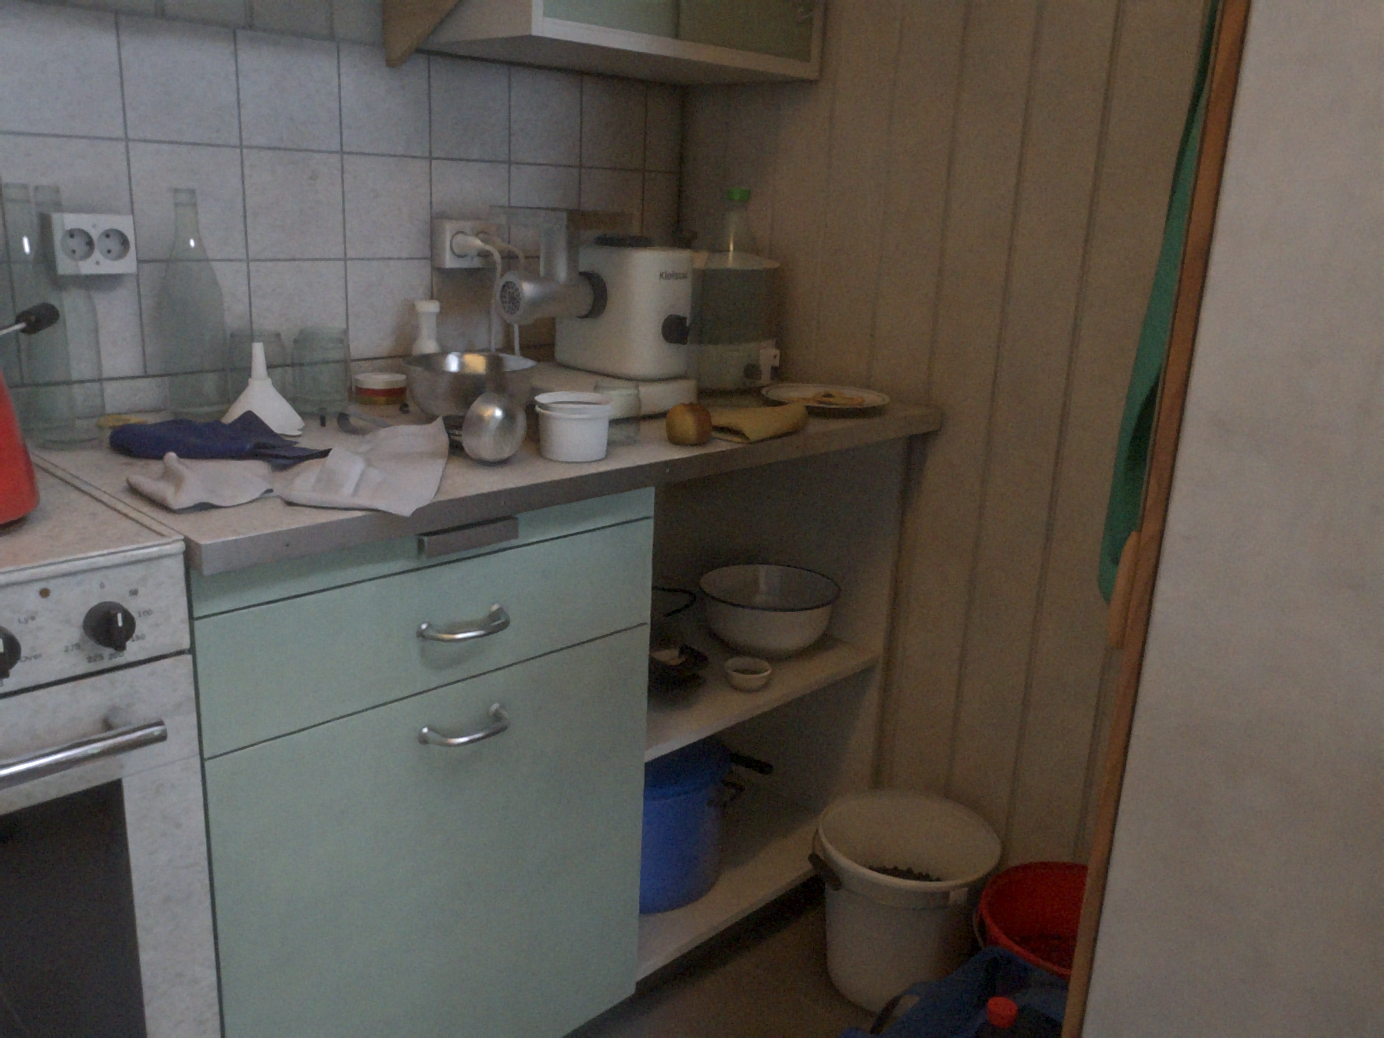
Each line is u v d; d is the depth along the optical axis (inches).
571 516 54.67
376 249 69.24
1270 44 34.98
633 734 61.28
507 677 54.07
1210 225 37.84
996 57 66.98
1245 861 39.66
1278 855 38.84
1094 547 67.76
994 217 68.72
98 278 58.64
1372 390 34.61
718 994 72.71
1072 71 64.04
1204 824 40.45
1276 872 38.98
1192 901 41.23
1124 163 62.89
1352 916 37.51
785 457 62.95
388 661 49.09
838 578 80.36
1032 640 71.73
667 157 84.04
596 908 62.30
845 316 77.38
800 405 64.01
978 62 67.80
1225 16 36.48
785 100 77.87
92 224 56.43
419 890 53.15
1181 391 39.36
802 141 77.46
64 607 38.61
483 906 56.28
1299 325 35.71
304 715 46.76
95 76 56.50
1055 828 72.68
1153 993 42.88
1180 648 40.01
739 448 60.05
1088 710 69.76
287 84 63.25
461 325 74.70
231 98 61.31
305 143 64.70
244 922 46.93
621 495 56.70
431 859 53.25
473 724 53.23
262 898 47.28
